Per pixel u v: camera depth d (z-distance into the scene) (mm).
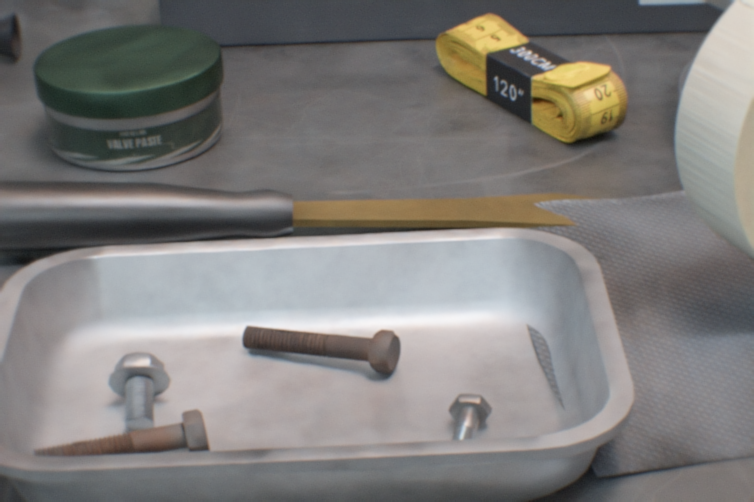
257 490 461
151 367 508
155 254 545
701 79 514
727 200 512
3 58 765
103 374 533
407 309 552
